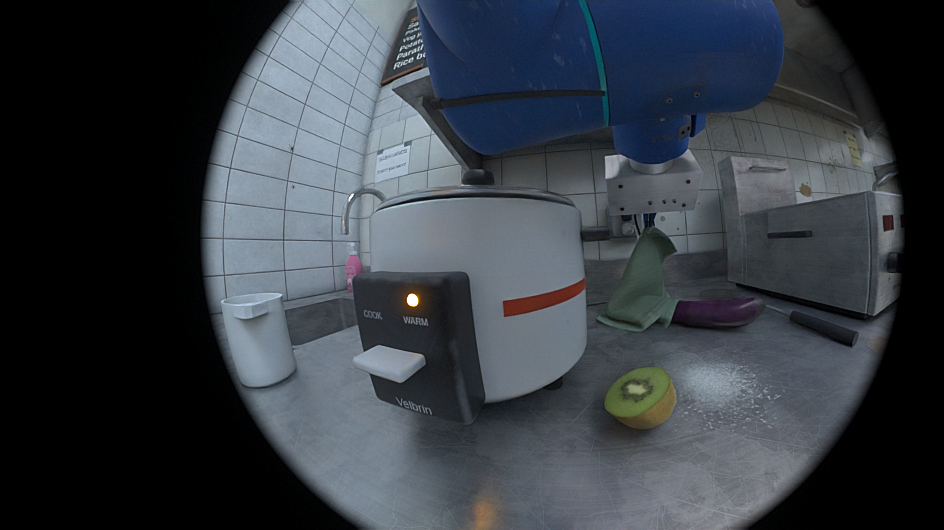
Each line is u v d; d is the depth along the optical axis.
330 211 0.594
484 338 0.138
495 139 0.123
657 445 0.103
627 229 0.570
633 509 0.060
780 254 0.303
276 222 0.375
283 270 0.392
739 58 0.068
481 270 0.140
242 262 0.257
